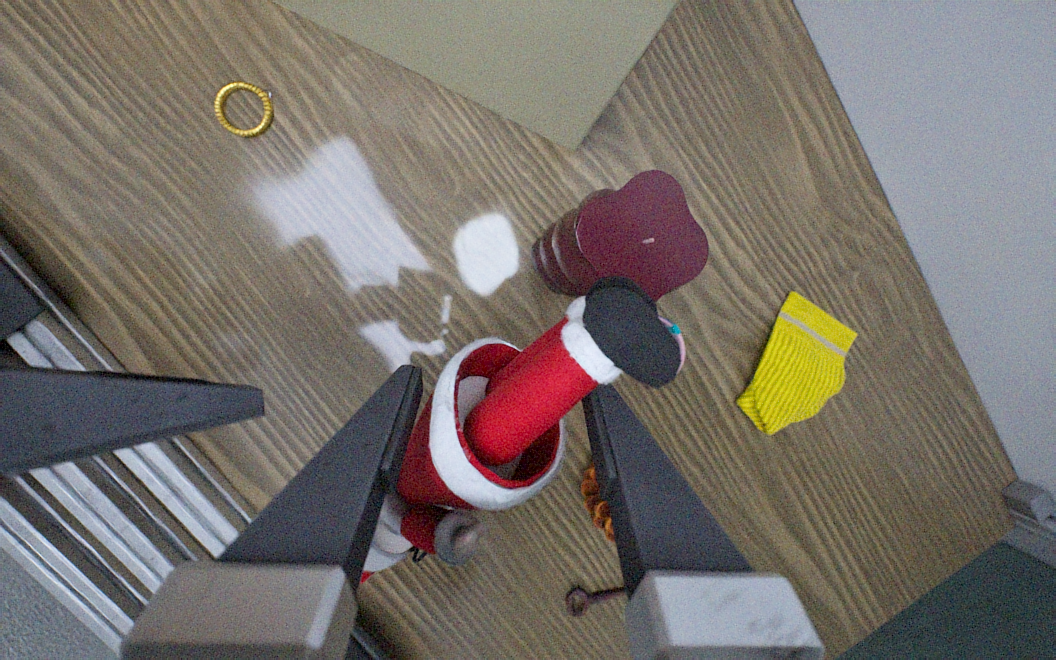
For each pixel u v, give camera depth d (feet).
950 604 1.861
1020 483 1.483
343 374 1.178
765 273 1.286
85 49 1.006
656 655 0.187
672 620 0.189
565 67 0.780
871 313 1.347
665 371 0.256
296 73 1.065
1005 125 0.945
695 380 1.306
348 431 0.274
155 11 1.012
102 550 1.142
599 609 1.374
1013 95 0.903
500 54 0.832
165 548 1.106
